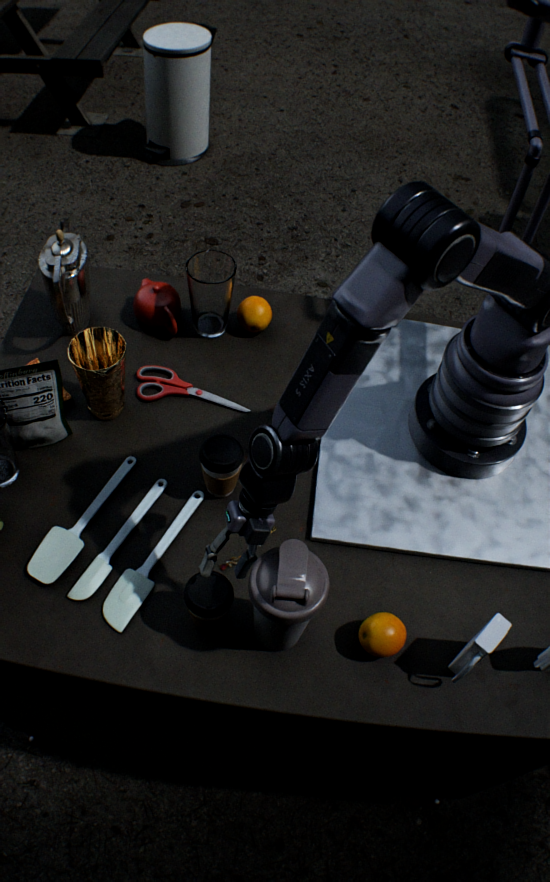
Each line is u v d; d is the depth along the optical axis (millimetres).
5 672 1037
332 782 1479
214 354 1279
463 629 1013
